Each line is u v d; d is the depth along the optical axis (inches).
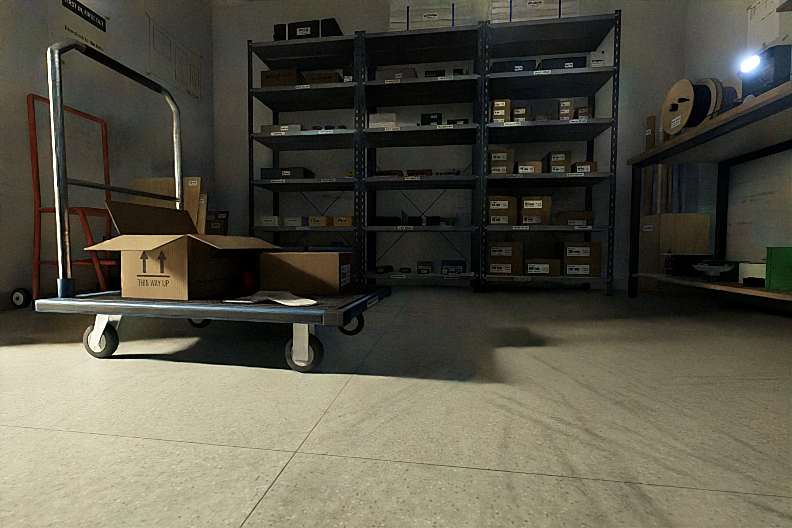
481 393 31.36
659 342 48.98
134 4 98.08
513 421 26.30
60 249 39.70
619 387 32.91
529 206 102.68
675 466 20.96
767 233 80.32
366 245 125.47
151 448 22.50
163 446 22.73
